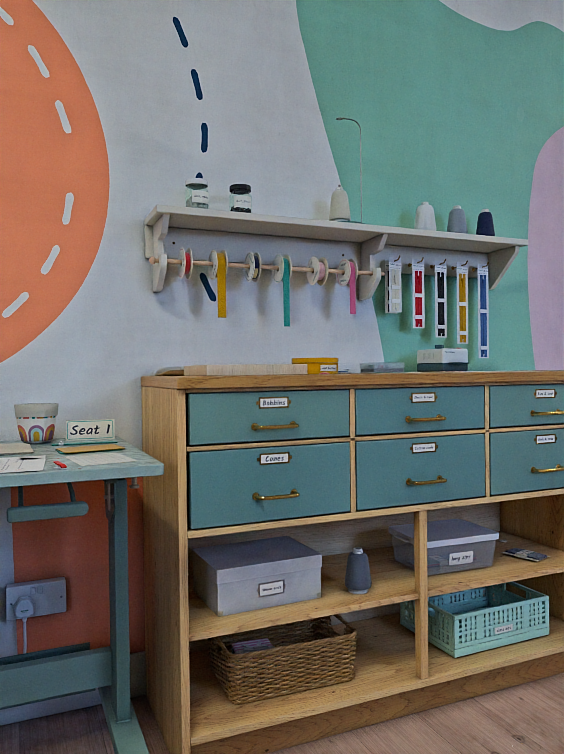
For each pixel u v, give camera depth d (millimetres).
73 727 1585
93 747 1499
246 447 1409
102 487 1706
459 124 2179
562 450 1788
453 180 2170
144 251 1749
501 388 1698
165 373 1648
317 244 1942
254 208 1878
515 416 1718
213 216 1652
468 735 1528
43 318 1645
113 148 1714
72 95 1671
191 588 1667
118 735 1325
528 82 2303
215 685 1591
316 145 1960
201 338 1815
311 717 1510
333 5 1981
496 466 1693
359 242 2003
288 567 1543
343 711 1545
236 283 1857
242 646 1650
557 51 2359
